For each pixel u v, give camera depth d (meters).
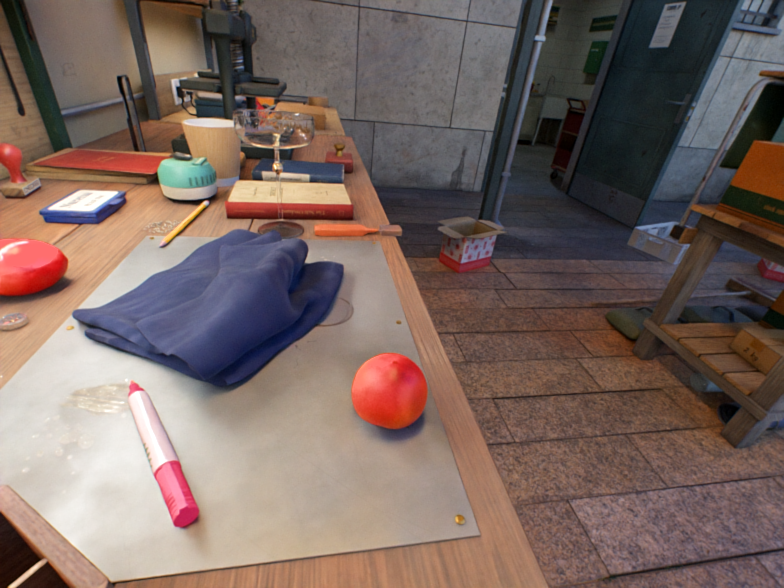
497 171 2.688
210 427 0.274
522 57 2.325
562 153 4.854
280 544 0.213
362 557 0.212
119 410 0.279
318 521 0.225
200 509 0.225
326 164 0.887
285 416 0.288
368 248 0.563
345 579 0.202
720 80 3.976
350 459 0.262
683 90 3.024
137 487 0.232
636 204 3.478
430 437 0.284
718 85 3.996
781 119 1.467
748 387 1.390
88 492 0.227
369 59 3.376
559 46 7.212
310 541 0.216
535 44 2.309
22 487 0.226
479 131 3.859
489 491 0.253
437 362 0.360
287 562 0.207
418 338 0.389
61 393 0.287
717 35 2.767
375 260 0.531
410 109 3.647
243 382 0.314
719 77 3.950
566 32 7.105
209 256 0.475
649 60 3.311
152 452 0.238
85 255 0.470
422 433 0.287
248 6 3.051
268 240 0.496
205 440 0.264
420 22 3.289
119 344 0.326
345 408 0.300
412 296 0.459
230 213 0.606
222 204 0.667
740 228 1.345
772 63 3.990
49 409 0.274
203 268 0.451
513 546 0.225
